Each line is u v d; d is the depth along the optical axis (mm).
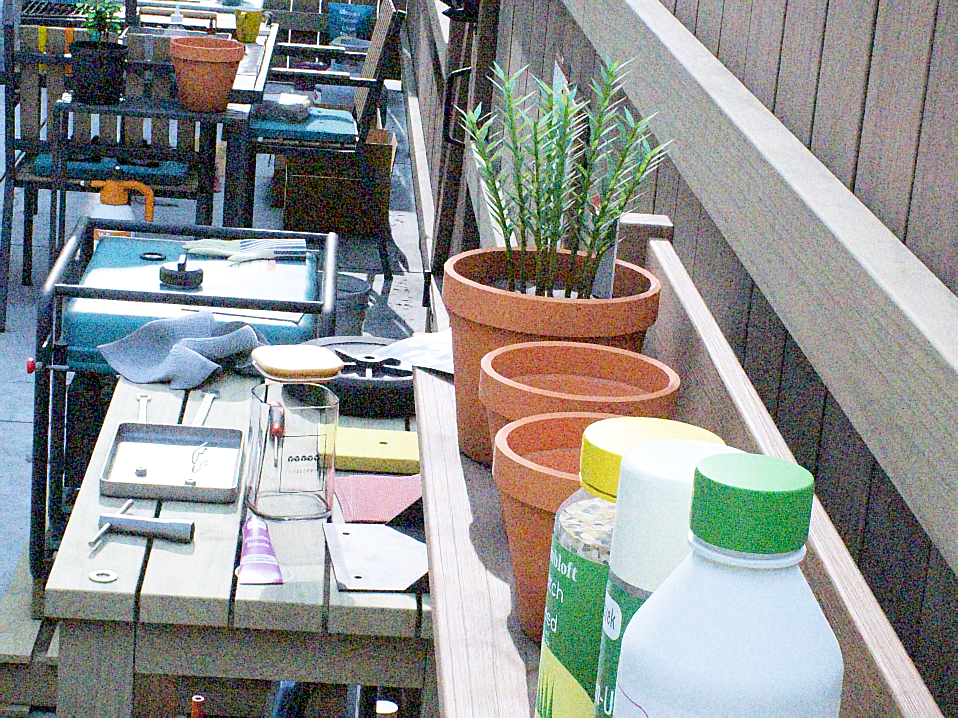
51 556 4216
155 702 3503
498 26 4711
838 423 1451
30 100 6349
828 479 1468
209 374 3230
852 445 1410
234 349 3285
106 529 2635
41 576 4122
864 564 1360
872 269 1231
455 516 1443
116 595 2490
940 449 1067
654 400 1347
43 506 4056
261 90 6486
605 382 1441
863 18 1453
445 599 1307
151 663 2539
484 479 1518
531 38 3915
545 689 1088
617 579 955
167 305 4088
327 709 4121
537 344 1436
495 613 1293
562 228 1572
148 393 3195
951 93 1237
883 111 1387
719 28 2001
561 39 3388
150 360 3310
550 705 1084
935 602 1200
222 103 6079
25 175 6460
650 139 2378
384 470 2942
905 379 1139
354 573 2591
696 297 1610
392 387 3163
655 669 820
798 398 1572
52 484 3999
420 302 7160
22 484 5244
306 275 4392
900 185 1334
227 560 2607
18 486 5229
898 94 1353
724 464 831
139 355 3311
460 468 1535
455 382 1554
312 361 2721
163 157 6421
